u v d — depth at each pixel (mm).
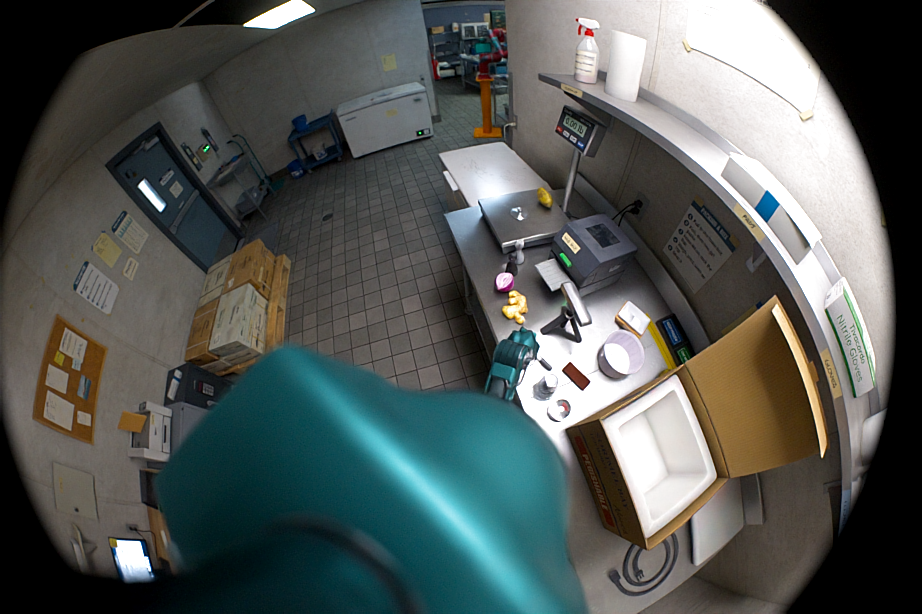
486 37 4648
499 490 78
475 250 1065
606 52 536
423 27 2317
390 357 1870
